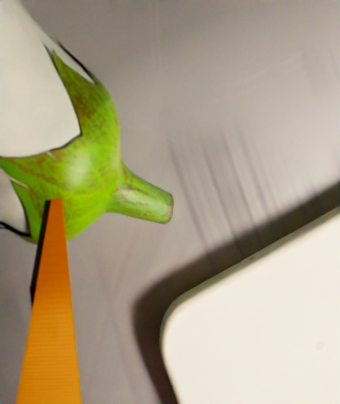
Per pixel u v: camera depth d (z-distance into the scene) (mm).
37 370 236
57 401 230
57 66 300
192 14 347
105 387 362
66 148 297
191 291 355
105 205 320
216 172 357
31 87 292
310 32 356
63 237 268
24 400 229
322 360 361
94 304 356
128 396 364
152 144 351
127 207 326
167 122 351
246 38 352
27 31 297
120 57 345
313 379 362
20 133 291
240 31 351
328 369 362
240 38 352
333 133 363
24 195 299
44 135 295
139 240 356
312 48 357
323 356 361
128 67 346
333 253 356
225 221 361
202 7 347
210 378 354
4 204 302
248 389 358
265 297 354
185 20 347
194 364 352
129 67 346
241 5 350
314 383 362
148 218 331
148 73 347
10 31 291
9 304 350
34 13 337
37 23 310
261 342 356
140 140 350
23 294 351
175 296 361
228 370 355
